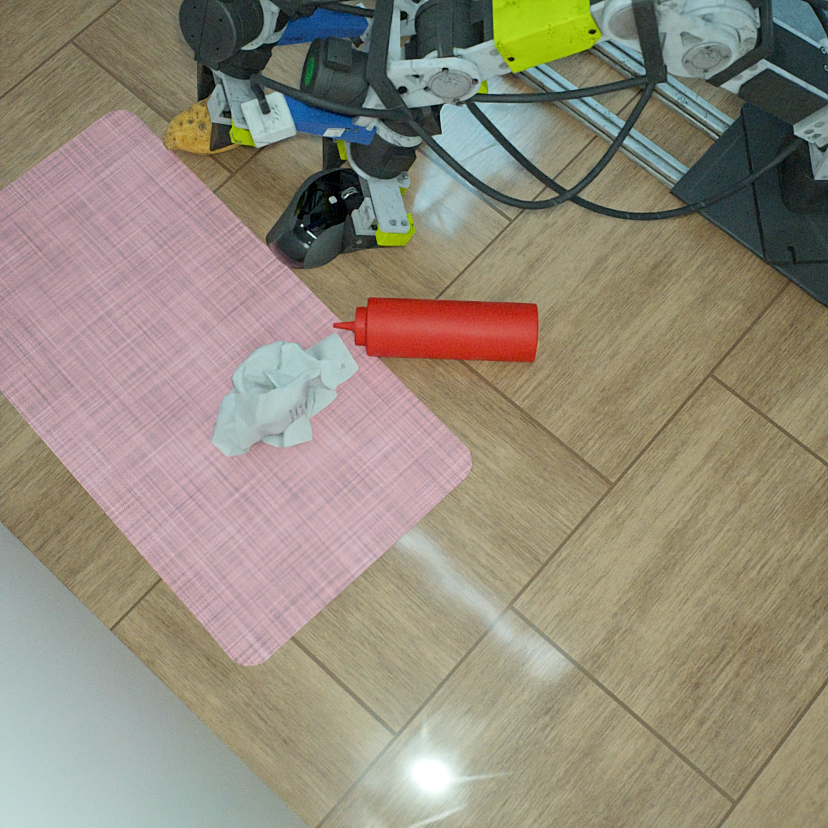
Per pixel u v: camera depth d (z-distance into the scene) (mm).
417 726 912
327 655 932
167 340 1029
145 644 934
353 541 964
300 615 942
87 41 1147
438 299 1047
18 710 403
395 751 905
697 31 792
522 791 895
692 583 954
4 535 899
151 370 1019
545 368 1023
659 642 937
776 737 911
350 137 931
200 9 876
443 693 922
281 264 1057
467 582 954
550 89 1106
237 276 1052
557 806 891
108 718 548
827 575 957
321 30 999
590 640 937
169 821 453
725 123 1095
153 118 1115
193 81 1130
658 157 1082
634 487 984
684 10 781
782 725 914
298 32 990
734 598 950
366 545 963
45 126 1111
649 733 911
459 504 978
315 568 956
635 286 1052
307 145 1105
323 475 985
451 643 936
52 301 1042
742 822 888
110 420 1002
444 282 1053
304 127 891
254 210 1079
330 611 945
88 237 1066
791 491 983
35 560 930
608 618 944
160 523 969
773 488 984
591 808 891
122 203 1079
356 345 1006
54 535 966
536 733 911
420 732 911
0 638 496
